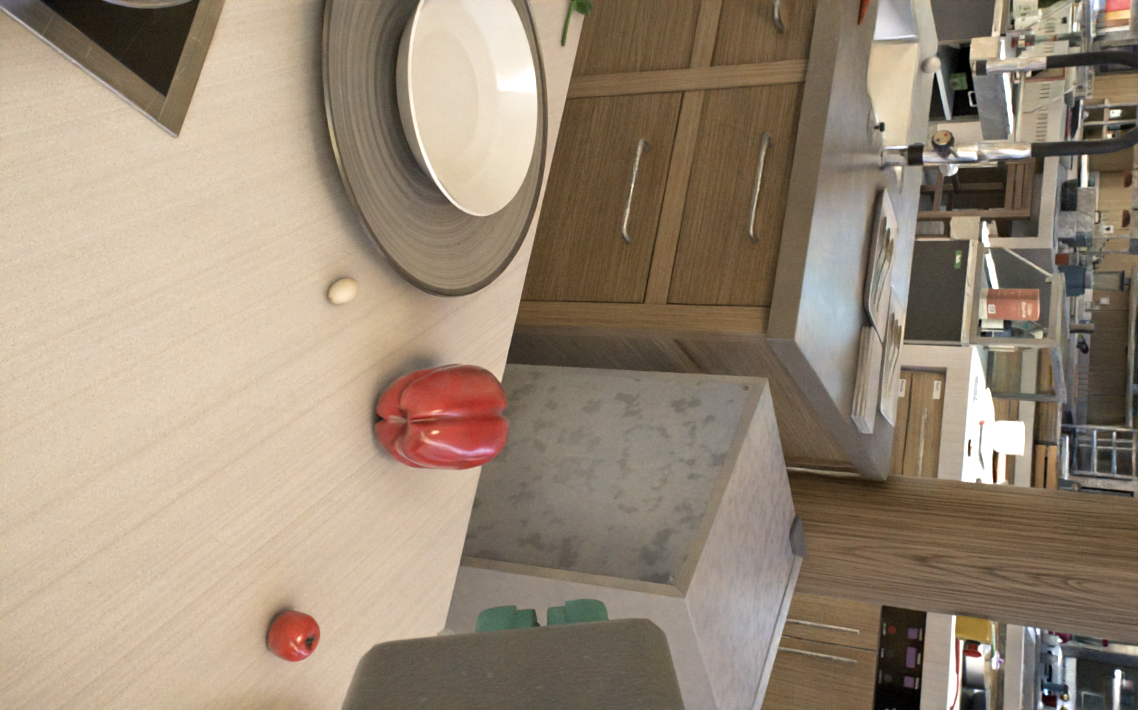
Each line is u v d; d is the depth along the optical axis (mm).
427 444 769
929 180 8501
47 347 562
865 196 2364
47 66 558
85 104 577
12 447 547
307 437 736
